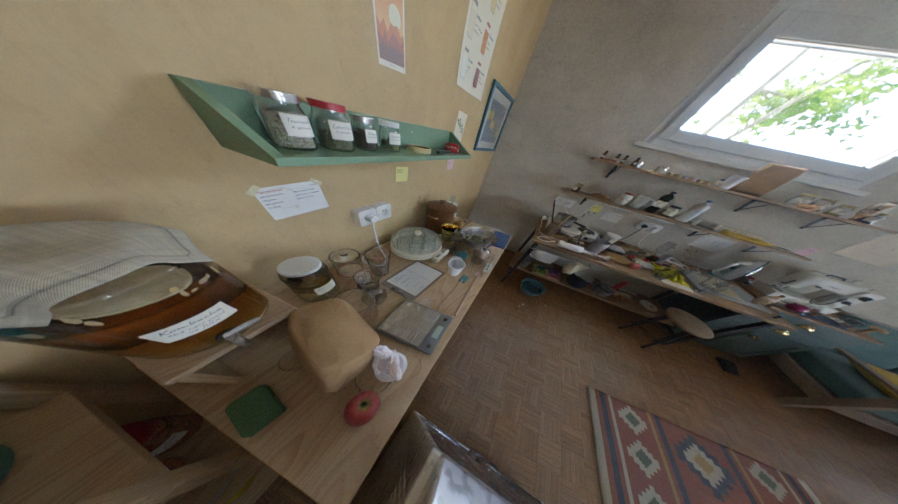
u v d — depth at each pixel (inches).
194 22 9.57
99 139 9.26
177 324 9.88
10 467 9.53
